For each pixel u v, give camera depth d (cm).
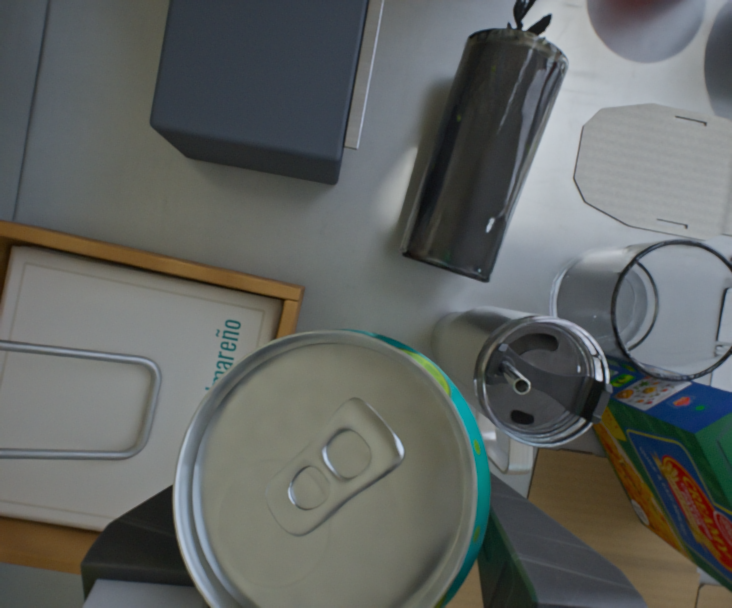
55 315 30.3
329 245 35.9
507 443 37.4
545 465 37.5
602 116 37.1
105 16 34.2
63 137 34.2
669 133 37.5
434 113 36.2
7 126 31.8
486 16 36.4
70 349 27.9
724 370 38.5
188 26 27.4
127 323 30.6
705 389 27.5
